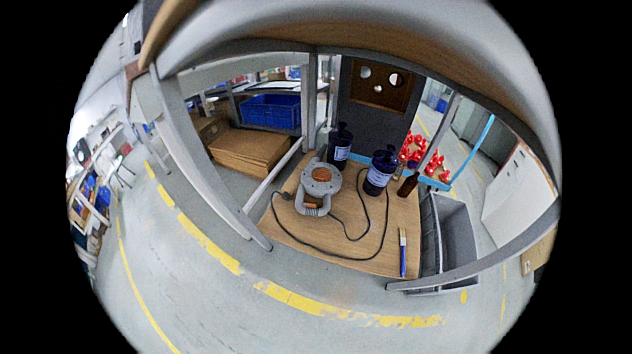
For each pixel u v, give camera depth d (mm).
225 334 273
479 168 1136
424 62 228
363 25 105
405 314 356
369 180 539
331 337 328
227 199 281
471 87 176
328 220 510
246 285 479
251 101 1231
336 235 470
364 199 575
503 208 388
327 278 530
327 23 118
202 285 424
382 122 642
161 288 306
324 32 176
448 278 184
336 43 313
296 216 519
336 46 383
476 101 189
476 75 78
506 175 473
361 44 265
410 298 411
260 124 1201
